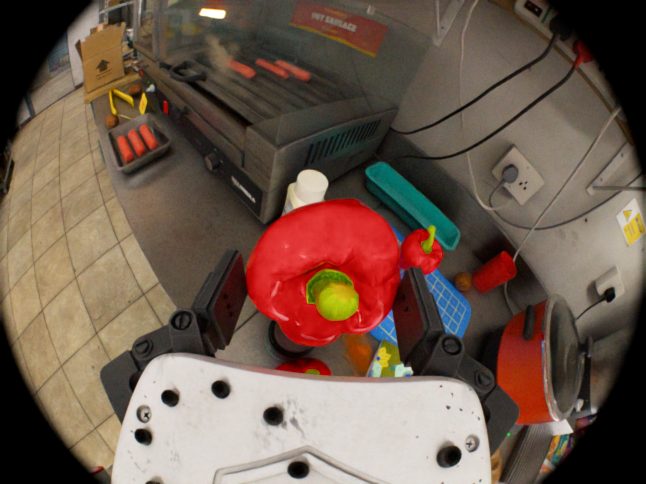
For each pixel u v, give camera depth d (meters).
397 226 0.517
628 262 0.193
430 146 0.521
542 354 0.223
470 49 0.309
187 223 0.382
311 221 0.113
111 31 0.413
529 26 0.133
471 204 0.496
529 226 0.424
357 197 0.529
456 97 0.403
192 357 0.052
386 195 0.515
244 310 0.338
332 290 0.087
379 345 0.361
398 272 0.125
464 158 0.475
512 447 0.269
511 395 0.251
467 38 0.295
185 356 0.052
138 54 0.478
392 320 0.391
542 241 0.409
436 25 0.290
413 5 0.311
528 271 0.448
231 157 0.351
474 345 0.408
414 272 0.106
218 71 0.269
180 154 0.458
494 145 0.403
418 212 0.558
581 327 0.360
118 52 0.540
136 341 0.068
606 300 0.245
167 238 0.356
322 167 0.417
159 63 0.372
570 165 0.278
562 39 0.092
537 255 0.434
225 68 0.256
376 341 0.367
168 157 0.445
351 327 0.125
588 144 0.218
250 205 0.398
